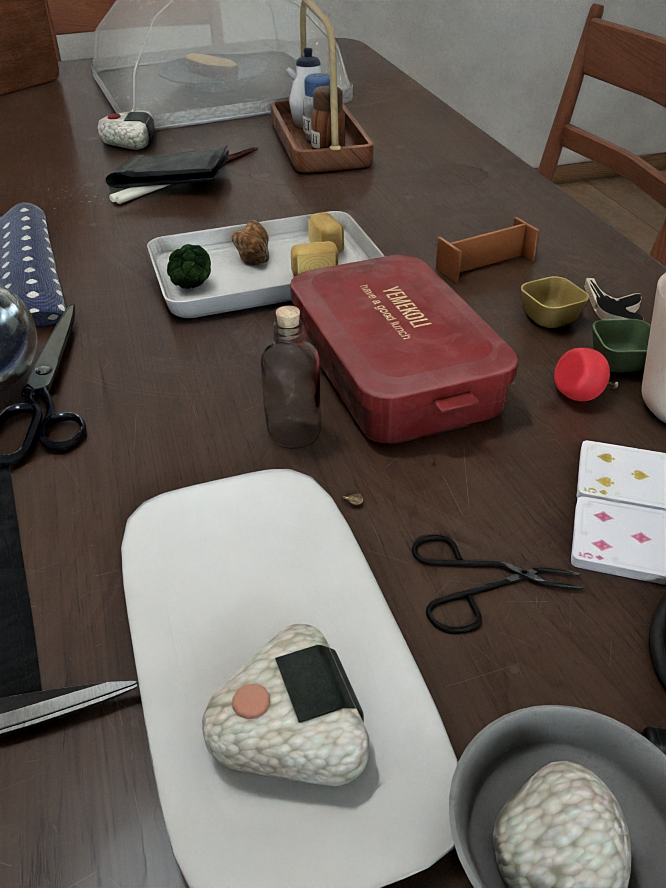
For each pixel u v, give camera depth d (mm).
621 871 288
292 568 450
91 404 589
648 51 1279
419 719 370
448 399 524
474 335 558
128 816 350
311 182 918
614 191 2774
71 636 426
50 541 481
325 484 517
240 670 363
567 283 673
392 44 2365
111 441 555
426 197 880
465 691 397
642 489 499
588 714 344
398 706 378
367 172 940
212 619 423
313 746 332
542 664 409
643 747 334
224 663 402
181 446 549
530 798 308
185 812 337
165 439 556
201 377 614
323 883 313
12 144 1036
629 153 1358
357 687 390
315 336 593
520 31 2448
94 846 340
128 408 584
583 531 472
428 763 354
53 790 360
